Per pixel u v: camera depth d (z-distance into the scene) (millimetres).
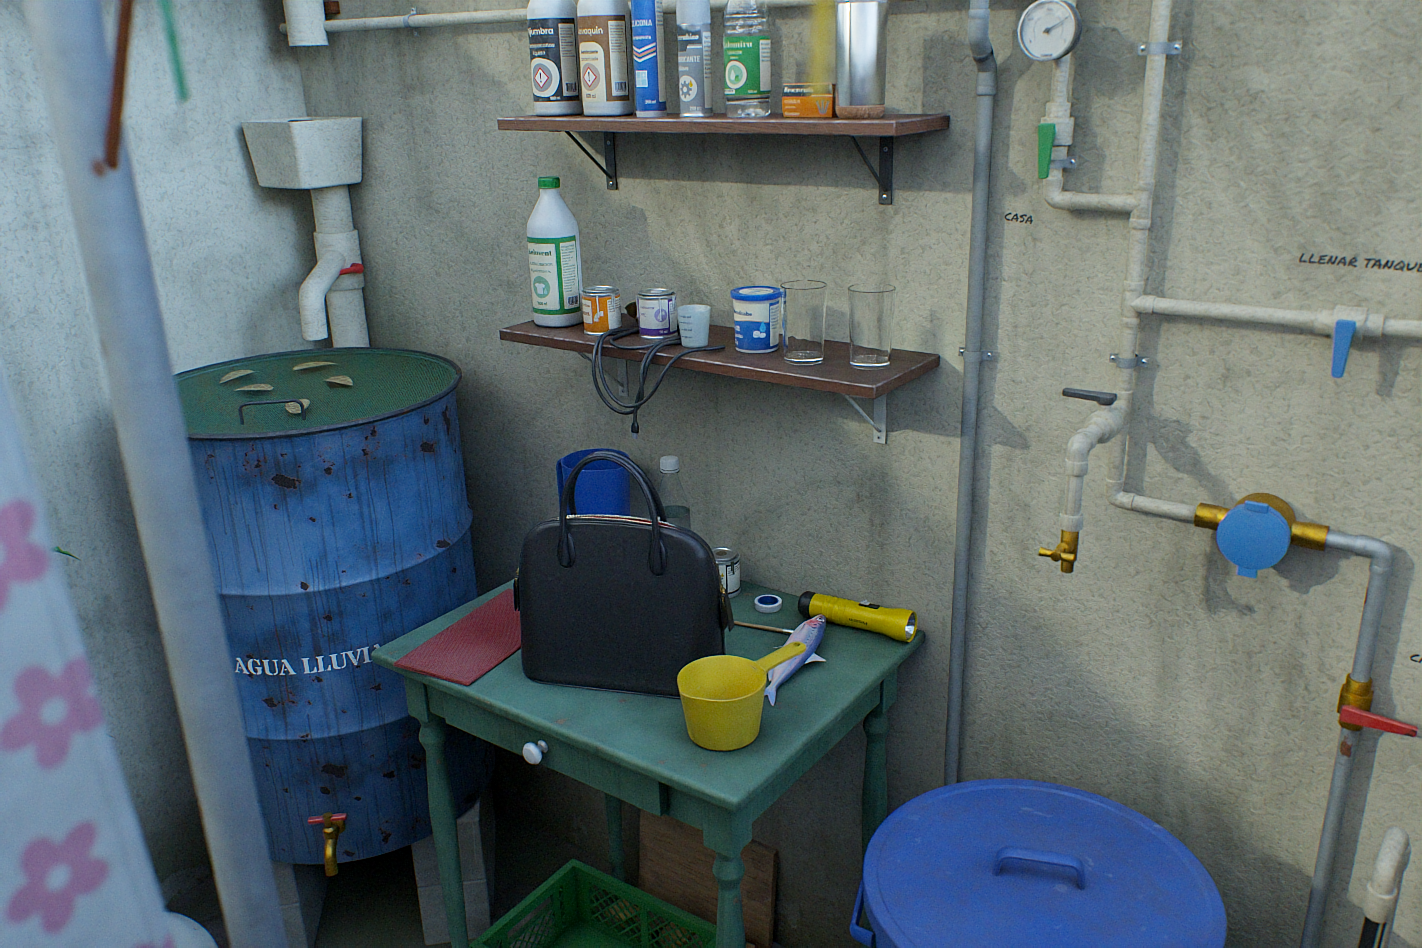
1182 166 1466
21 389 2084
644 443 2161
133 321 760
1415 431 1401
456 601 2203
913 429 1811
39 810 614
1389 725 1453
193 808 2534
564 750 1690
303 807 2128
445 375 2191
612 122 1764
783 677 1744
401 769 2164
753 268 1898
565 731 1646
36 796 611
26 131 2014
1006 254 1637
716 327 1955
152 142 2197
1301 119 1373
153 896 684
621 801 2521
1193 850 1744
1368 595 1454
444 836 2004
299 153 2237
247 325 2429
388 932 2422
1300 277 1424
